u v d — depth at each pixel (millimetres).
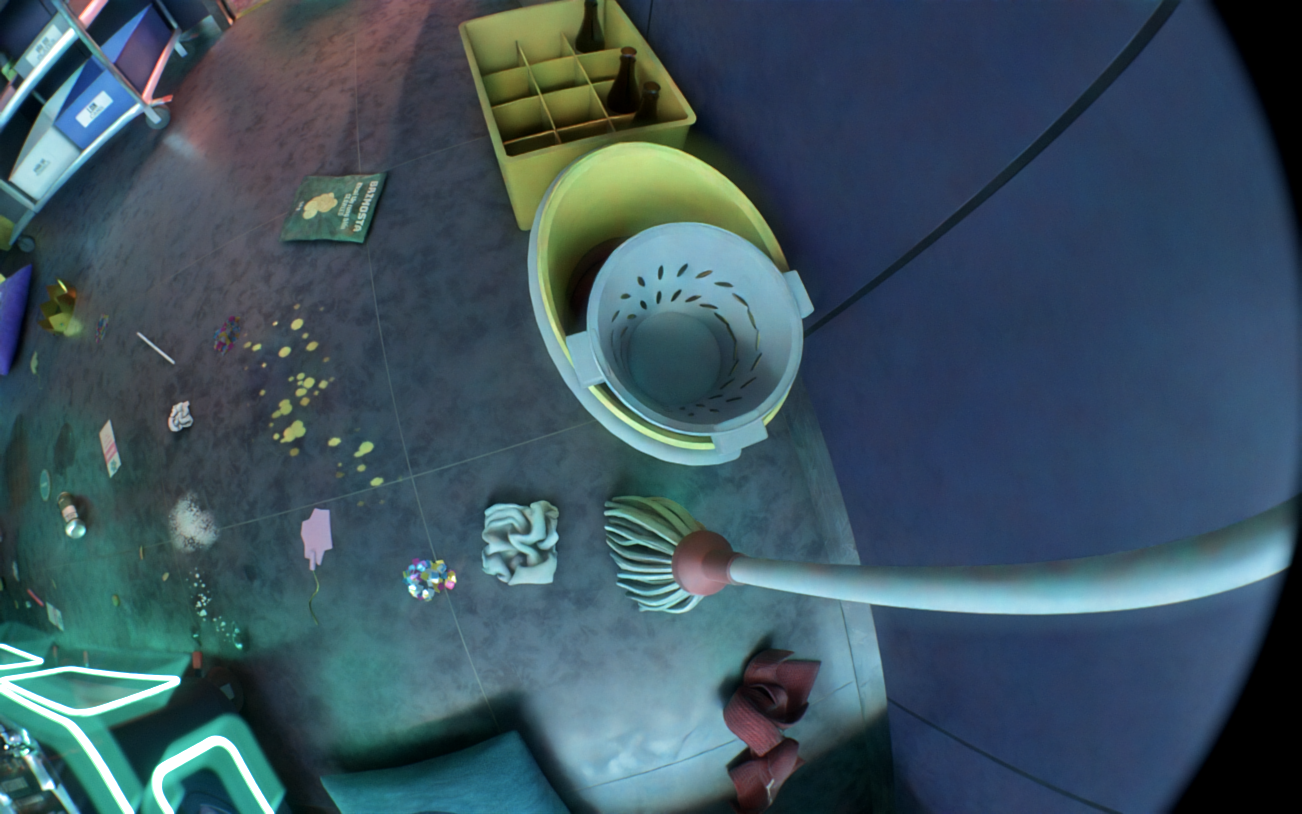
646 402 462
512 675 612
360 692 595
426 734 581
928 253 320
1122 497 147
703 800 547
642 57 670
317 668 602
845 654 609
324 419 705
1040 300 213
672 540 470
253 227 799
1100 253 148
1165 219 85
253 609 621
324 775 504
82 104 609
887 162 328
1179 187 66
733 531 665
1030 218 201
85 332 751
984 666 293
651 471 688
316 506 670
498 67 801
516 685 608
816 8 312
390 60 910
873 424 474
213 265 780
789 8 346
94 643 554
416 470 687
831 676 600
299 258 777
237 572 636
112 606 589
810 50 353
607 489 682
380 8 980
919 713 407
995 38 159
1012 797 179
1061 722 158
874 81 297
